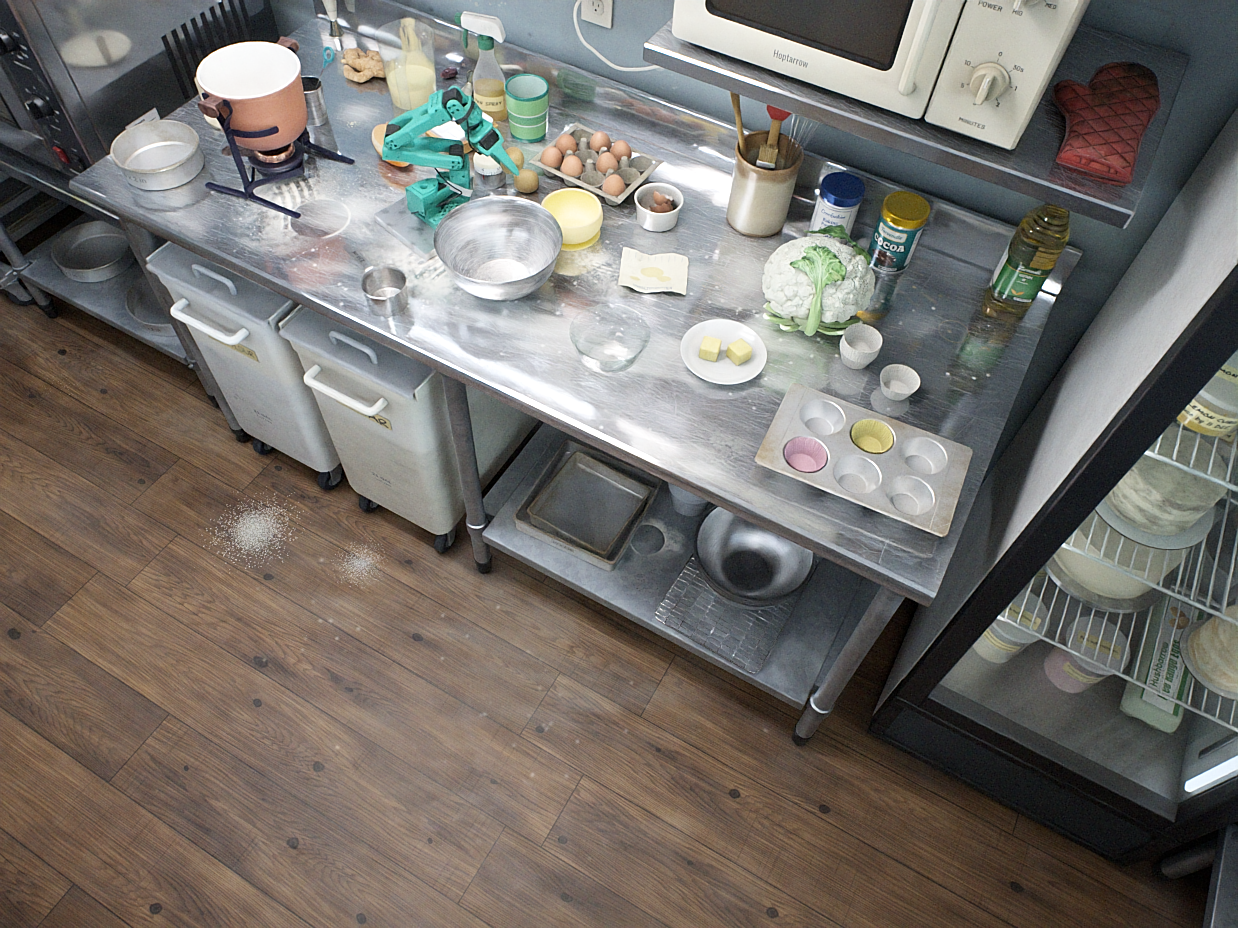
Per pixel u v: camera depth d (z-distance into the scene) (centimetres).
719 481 143.0
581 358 156.7
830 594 206.0
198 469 247.1
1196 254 114.2
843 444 143.8
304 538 236.1
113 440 251.5
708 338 156.0
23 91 184.2
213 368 217.8
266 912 185.5
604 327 161.2
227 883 188.3
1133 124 120.4
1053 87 126.4
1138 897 193.8
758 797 202.7
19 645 216.2
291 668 215.6
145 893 186.6
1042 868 196.4
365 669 216.2
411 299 163.2
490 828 196.6
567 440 221.7
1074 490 122.9
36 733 204.4
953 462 142.6
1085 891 194.1
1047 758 175.8
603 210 179.5
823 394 149.7
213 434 254.1
